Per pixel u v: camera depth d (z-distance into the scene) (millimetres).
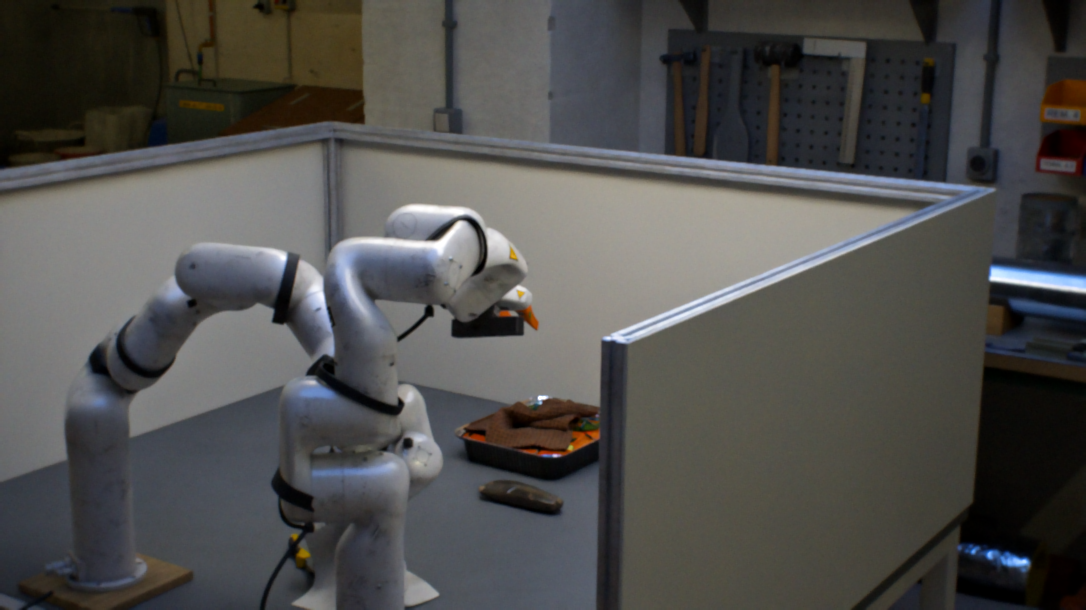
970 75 3810
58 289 3018
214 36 9485
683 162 3075
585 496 2922
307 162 3553
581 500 2902
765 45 3992
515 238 3373
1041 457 3902
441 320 3532
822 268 2172
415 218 2192
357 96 8826
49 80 10296
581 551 2669
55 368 3039
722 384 1961
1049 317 3379
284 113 8741
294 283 2289
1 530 2740
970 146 3844
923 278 2518
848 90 3930
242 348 3463
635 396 1777
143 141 9504
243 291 2285
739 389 2004
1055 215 3585
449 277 2090
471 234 2159
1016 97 3761
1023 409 3902
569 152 3218
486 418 3198
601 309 3286
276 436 3244
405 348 3607
